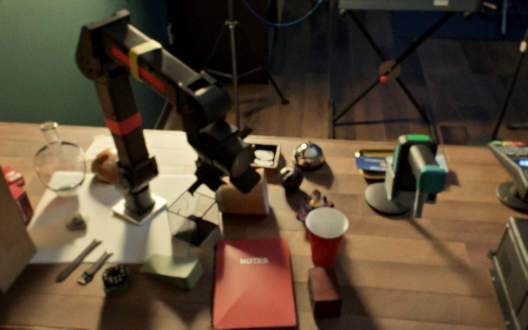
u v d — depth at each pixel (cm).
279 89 345.7
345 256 107.9
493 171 129.2
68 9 187.8
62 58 185.0
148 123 284.9
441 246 110.1
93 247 110.0
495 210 118.5
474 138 297.1
